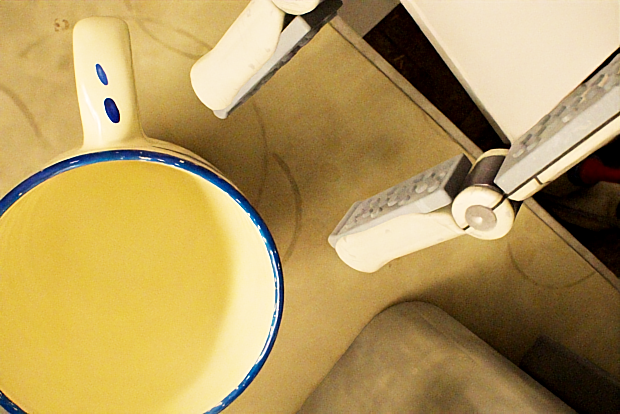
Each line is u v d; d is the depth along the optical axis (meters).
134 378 0.212
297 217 0.291
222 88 0.130
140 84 0.261
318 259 0.298
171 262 0.268
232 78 0.127
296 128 0.282
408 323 0.286
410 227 0.128
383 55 1.223
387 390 0.261
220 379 0.194
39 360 0.196
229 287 0.236
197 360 0.214
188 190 0.259
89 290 0.253
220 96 0.131
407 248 0.133
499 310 0.332
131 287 0.263
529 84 0.338
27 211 0.212
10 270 0.205
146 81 0.261
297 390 0.310
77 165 0.159
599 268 0.346
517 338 0.339
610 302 0.351
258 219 0.175
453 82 1.274
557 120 0.103
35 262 0.229
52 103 0.253
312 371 0.310
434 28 0.317
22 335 0.198
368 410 0.263
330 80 0.282
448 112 1.285
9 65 0.246
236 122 0.275
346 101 0.286
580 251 0.340
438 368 0.247
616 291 0.351
